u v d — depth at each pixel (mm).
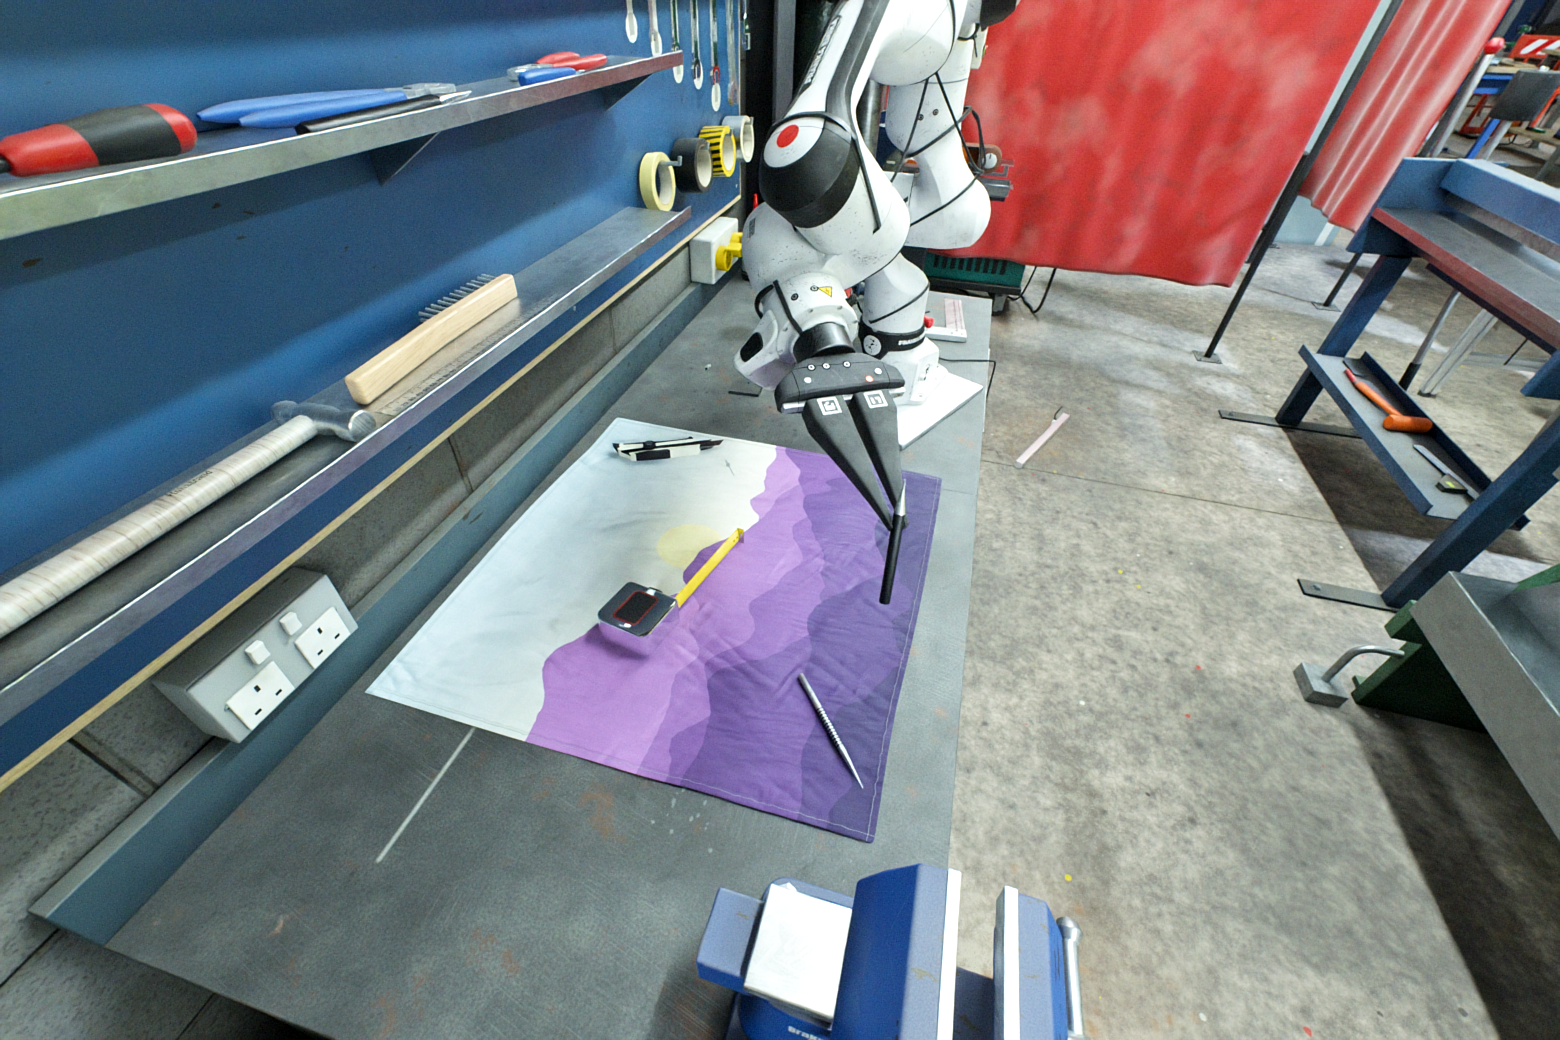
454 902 579
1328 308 3916
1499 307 1935
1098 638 1941
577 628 818
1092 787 1585
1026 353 3382
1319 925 1374
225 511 497
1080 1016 471
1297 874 1448
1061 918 518
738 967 475
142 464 506
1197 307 3911
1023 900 451
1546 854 1506
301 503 507
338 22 586
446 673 761
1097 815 1532
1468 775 1644
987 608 2023
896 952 435
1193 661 1885
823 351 627
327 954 549
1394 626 1581
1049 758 1640
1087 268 3284
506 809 643
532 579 880
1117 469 2608
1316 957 1331
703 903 583
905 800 660
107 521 485
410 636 803
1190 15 2623
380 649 775
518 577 883
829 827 635
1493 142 2233
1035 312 3755
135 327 485
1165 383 3171
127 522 454
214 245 523
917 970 418
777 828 635
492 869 600
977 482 1073
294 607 633
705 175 1320
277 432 543
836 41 602
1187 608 2042
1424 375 3285
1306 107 2703
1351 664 1893
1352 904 1408
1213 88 2749
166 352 506
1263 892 1417
